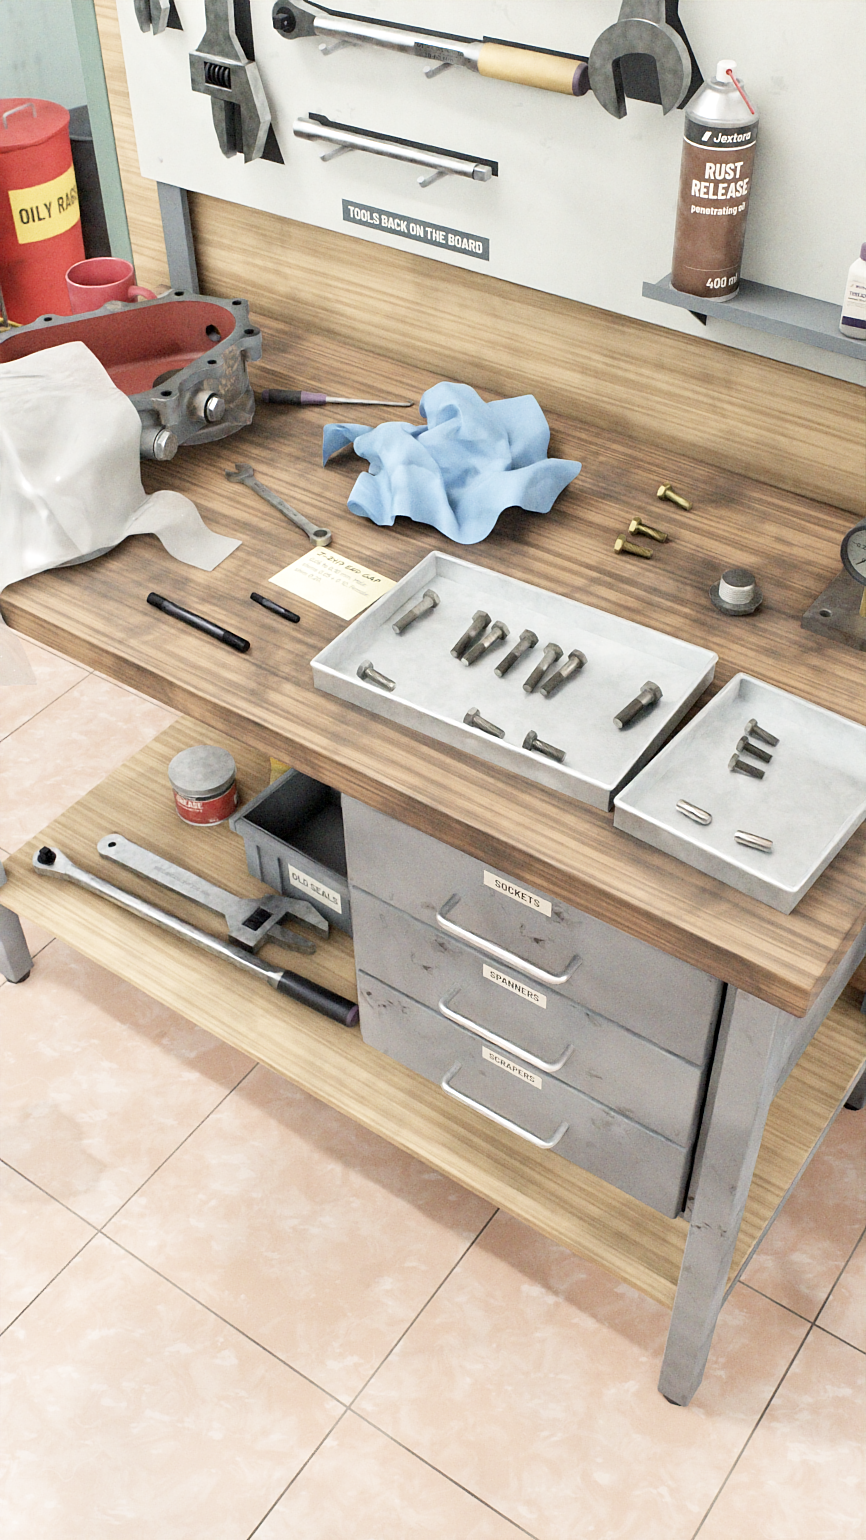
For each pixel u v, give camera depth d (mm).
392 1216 1913
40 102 3530
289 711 1336
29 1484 1672
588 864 1195
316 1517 1642
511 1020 1451
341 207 1689
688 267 1390
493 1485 1665
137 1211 1923
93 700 2661
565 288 1576
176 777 2115
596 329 1623
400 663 1377
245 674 1374
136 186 1907
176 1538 1628
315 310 1851
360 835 1417
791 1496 1649
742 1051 1258
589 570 1482
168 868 2072
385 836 1394
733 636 1403
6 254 3544
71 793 2489
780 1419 1712
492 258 1609
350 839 1432
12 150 3368
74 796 2484
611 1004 1337
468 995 1470
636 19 1312
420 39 1471
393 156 1575
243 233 1846
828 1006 1675
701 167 1323
